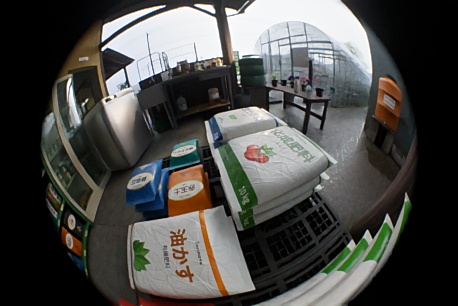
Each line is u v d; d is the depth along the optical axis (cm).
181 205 49.1
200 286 18.7
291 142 48.6
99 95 121.0
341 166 80.2
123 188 96.1
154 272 20.2
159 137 179.2
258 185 34.9
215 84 215.8
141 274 17.8
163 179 62.8
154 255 25.7
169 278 19.6
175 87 196.3
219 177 72.1
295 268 29.2
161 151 142.3
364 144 93.4
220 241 33.2
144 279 16.5
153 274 19.4
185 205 49.3
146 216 54.1
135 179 51.7
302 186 42.8
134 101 122.2
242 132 67.6
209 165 89.3
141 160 133.8
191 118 221.4
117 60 163.9
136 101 127.8
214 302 21.1
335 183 69.7
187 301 20.0
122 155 107.6
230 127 66.9
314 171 36.8
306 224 44.6
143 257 24.0
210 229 35.5
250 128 67.5
